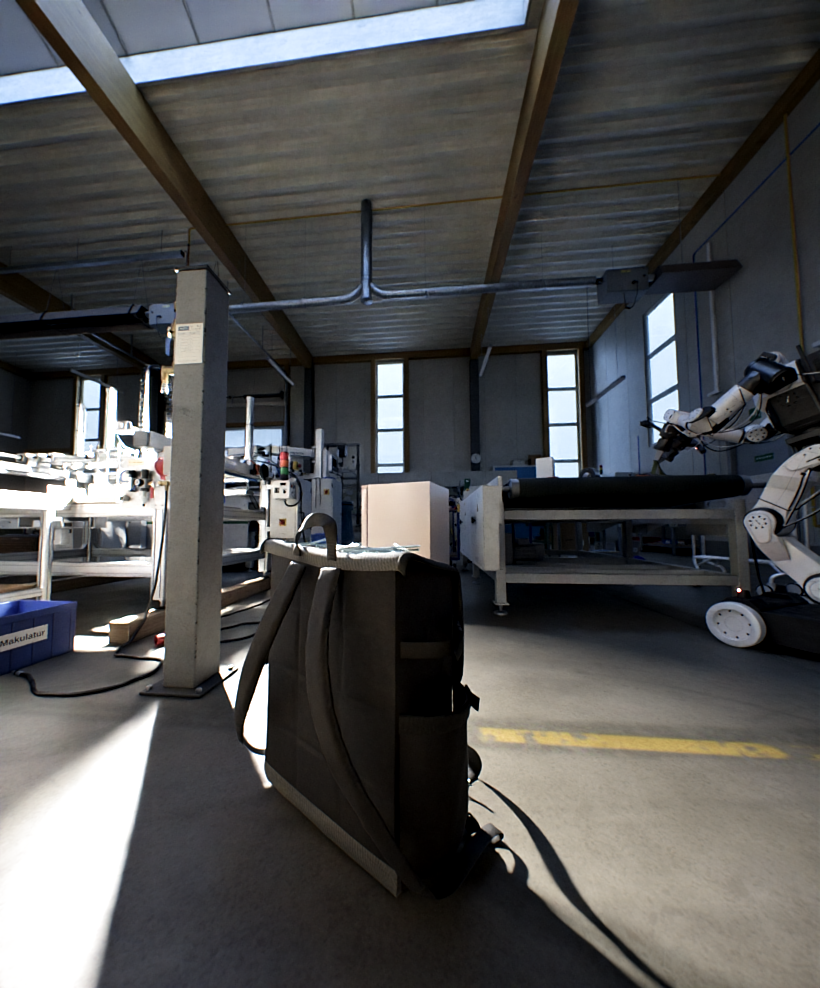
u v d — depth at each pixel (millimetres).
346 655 570
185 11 4337
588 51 4380
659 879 532
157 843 596
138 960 435
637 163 5631
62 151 5490
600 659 1411
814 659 1404
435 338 10603
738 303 5578
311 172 5835
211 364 1247
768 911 488
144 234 7031
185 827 627
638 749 842
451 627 634
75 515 1950
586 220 6720
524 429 10862
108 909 493
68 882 531
